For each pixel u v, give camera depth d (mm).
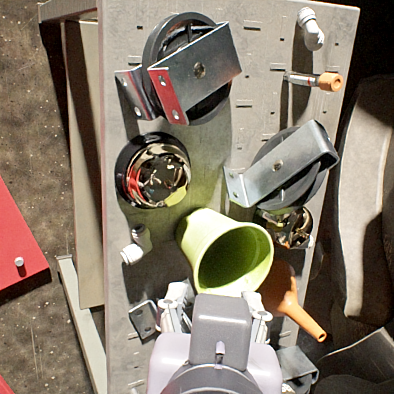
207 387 126
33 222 878
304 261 571
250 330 145
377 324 628
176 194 378
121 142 383
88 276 738
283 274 518
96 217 703
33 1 732
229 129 434
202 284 408
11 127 790
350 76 1146
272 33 416
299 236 477
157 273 458
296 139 410
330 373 700
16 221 847
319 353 1594
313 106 477
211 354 146
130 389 504
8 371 981
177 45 342
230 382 130
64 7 496
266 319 223
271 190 410
